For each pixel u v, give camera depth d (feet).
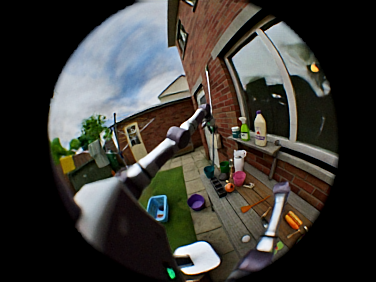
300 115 2.099
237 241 0.553
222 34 1.200
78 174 2.438
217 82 3.045
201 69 3.810
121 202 0.310
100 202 0.165
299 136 2.462
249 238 0.474
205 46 2.344
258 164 2.159
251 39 0.815
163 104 11.025
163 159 1.060
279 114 3.835
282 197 0.449
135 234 0.203
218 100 3.570
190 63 4.854
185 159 10.662
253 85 3.716
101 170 6.554
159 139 12.566
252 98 3.856
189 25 1.944
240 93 2.427
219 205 1.528
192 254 0.940
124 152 11.684
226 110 3.252
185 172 7.873
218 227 2.378
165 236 0.455
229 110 3.050
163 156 1.049
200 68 3.859
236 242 0.540
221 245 1.391
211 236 1.986
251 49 1.182
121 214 0.239
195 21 1.386
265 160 1.840
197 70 4.333
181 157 11.554
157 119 11.929
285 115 3.334
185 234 2.286
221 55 2.105
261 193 1.328
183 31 3.798
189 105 12.429
